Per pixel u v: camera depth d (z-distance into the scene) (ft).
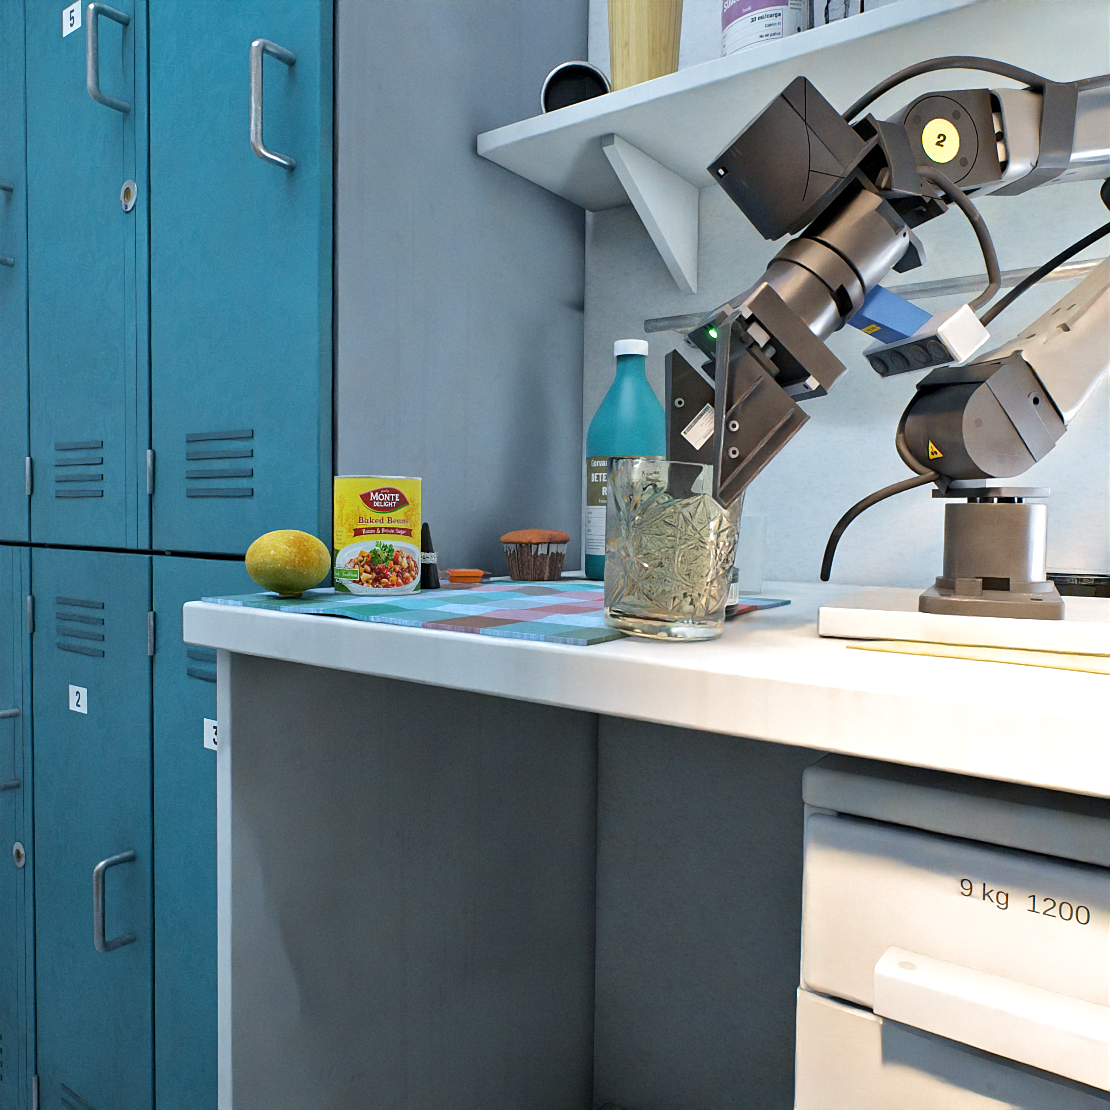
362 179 2.873
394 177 2.986
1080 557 2.849
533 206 3.607
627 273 3.809
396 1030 2.974
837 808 1.539
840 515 3.297
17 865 4.073
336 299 2.817
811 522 3.363
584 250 3.914
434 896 3.105
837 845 1.531
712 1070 3.663
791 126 1.663
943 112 1.773
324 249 2.770
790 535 3.412
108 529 3.536
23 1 3.856
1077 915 1.320
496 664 1.732
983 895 1.395
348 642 1.983
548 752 3.633
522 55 3.519
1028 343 1.842
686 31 3.618
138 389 3.380
